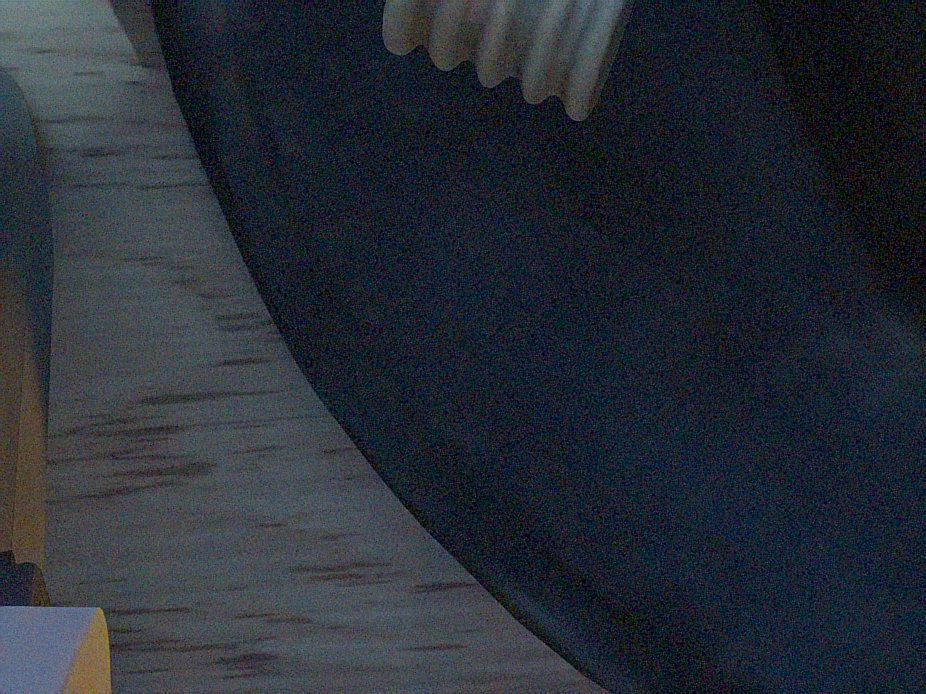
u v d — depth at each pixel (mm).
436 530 319
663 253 311
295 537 334
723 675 333
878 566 331
